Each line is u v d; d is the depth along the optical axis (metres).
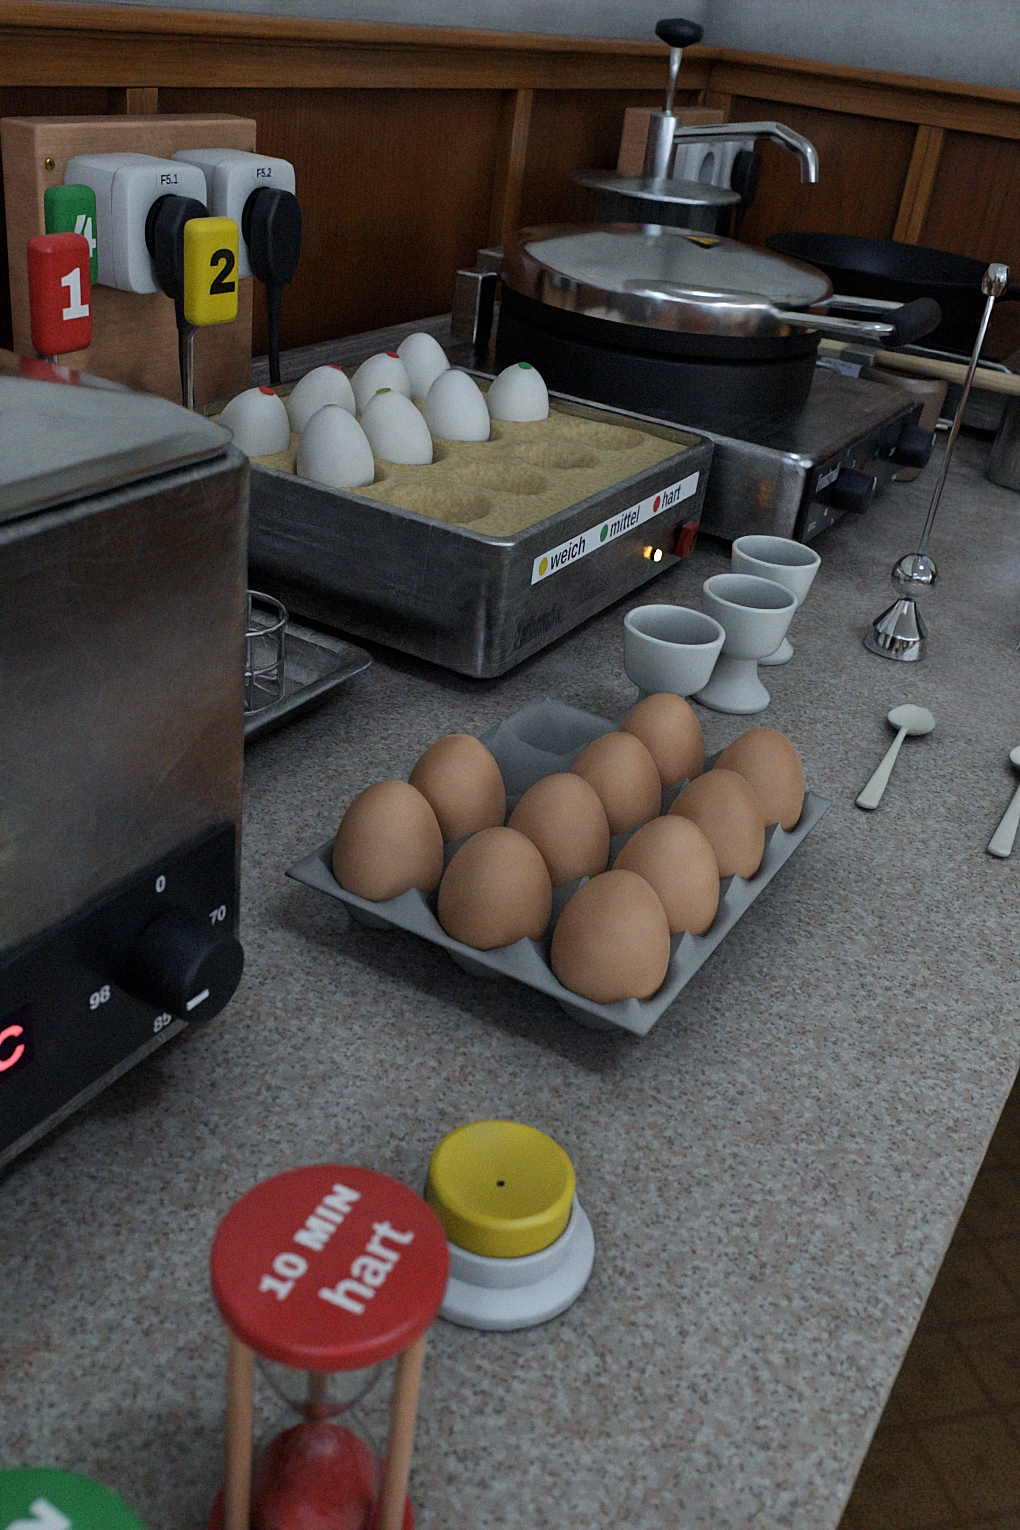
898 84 1.475
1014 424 1.146
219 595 0.390
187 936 0.406
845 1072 0.497
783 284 0.942
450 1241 0.386
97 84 0.850
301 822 0.597
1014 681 0.817
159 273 0.807
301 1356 0.260
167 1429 0.349
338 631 0.769
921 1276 0.420
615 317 0.923
